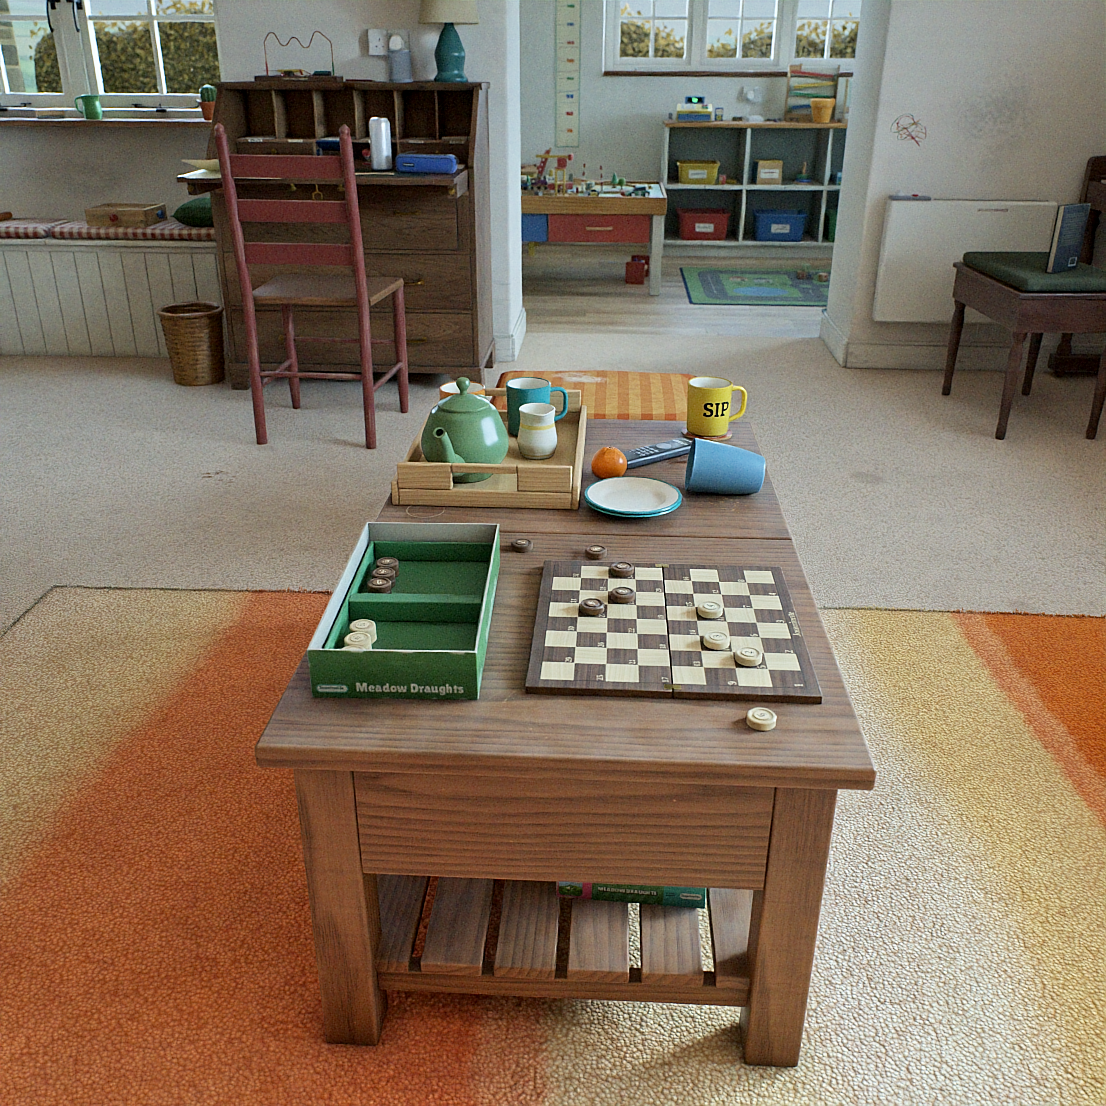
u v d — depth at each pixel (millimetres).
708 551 1475
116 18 4153
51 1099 1191
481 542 1416
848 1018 1295
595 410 2233
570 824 1100
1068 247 3192
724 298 5310
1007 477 3024
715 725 1086
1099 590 2373
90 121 4138
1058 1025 1287
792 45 6541
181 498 2856
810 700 1122
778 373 4037
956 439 3330
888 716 1897
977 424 3470
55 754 1784
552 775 1043
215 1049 1253
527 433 1775
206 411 3571
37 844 1578
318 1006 1309
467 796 1093
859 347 4071
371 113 3800
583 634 1239
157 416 3518
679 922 1280
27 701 1932
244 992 1328
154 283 4091
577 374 2474
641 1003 1314
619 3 6498
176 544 2583
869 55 3865
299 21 3718
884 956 1385
